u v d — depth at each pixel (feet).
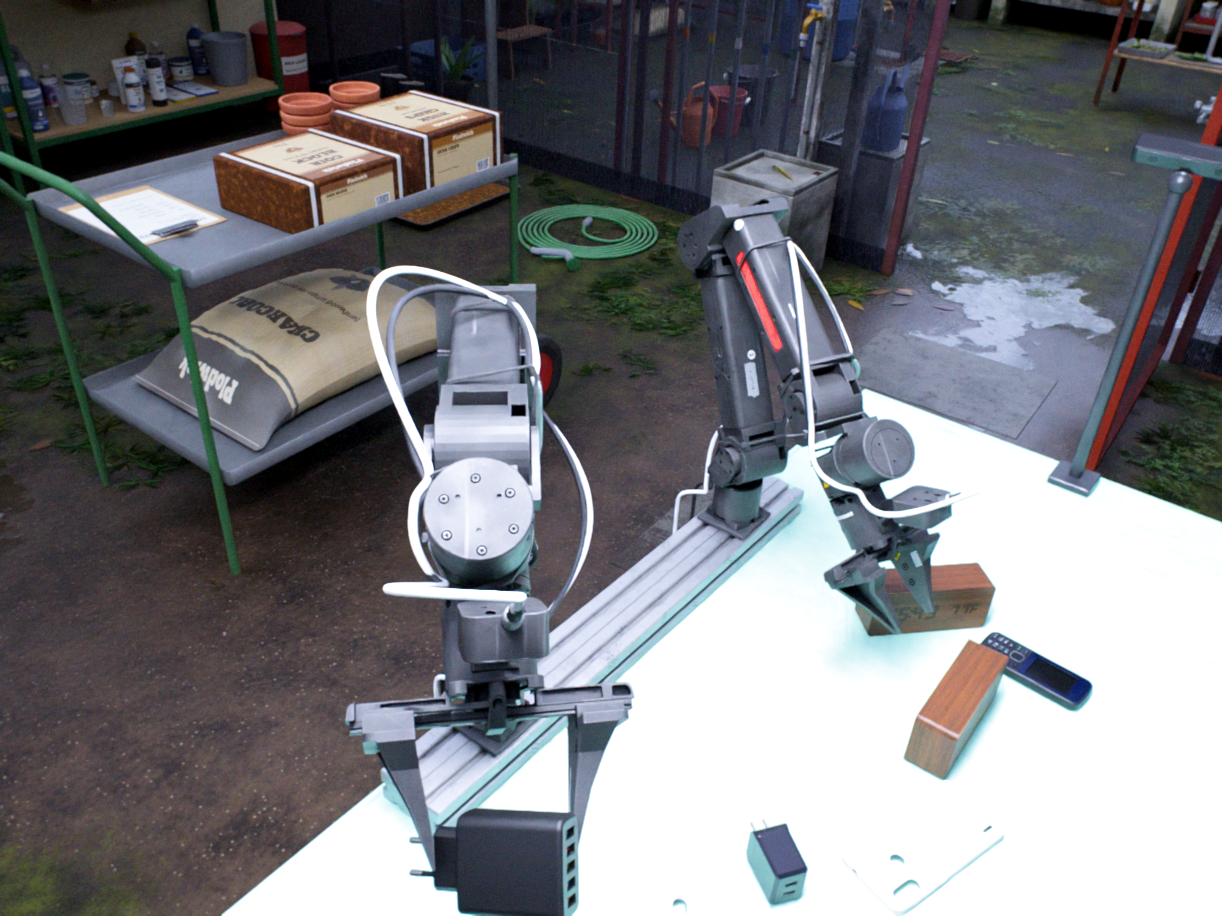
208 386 8.069
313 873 3.103
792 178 12.288
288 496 8.727
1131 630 4.155
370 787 6.315
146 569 7.885
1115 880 3.201
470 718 2.028
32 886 5.679
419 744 3.356
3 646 7.159
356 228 7.462
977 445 5.261
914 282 12.989
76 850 5.874
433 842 1.919
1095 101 20.591
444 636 2.068
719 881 3.139
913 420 5.438
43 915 5.542
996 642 3.998
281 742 6.569
